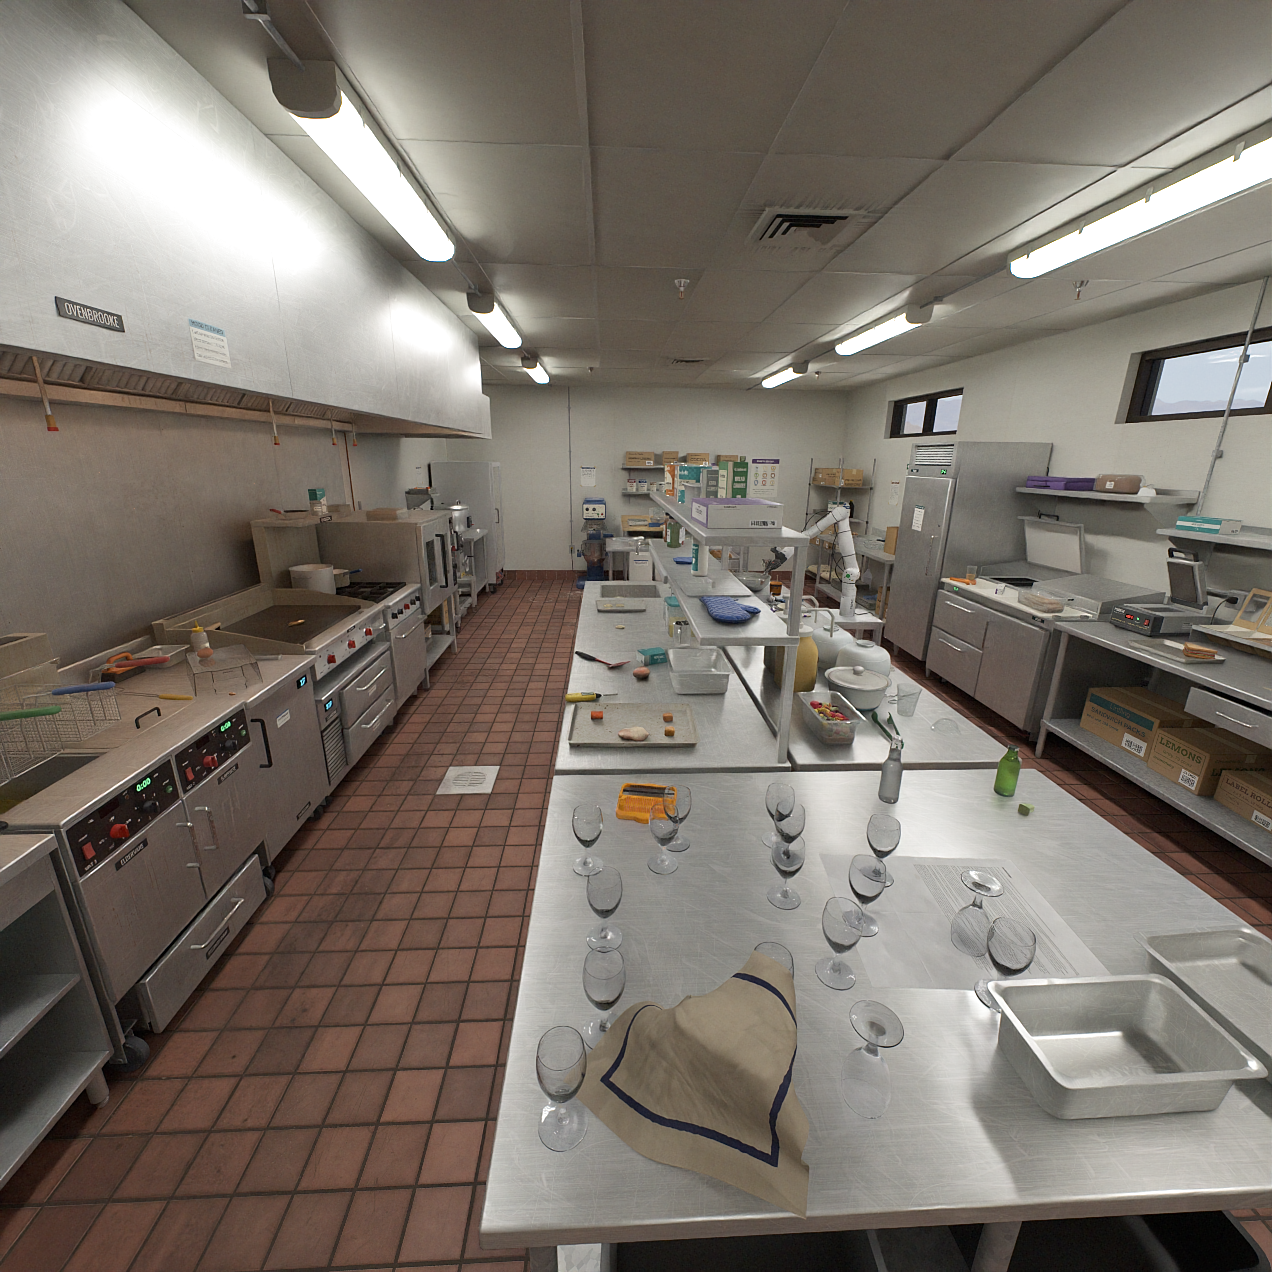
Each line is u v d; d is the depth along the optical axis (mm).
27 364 2157
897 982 1089
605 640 3097
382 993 2063
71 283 1155
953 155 1900
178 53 1460
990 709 4487
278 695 2566
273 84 1487
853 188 2142
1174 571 3334
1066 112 1661
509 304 3845
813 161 1952
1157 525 3713
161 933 1842
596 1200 765
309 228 2093
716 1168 800
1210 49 1402
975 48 1409
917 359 5745
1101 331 4129
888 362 5946
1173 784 2979
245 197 1714
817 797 1682
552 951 1148
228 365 1634
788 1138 744
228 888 2169
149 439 2933
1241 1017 1026
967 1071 932
